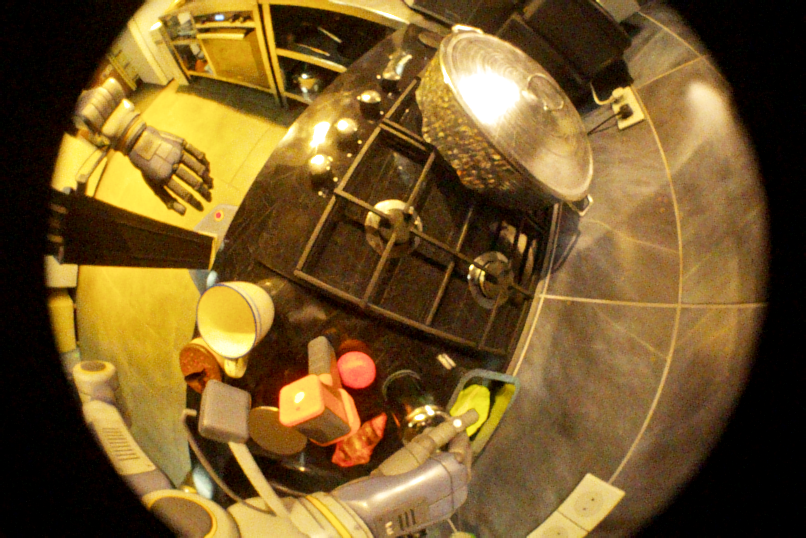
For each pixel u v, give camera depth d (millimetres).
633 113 255
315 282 279
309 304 305
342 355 313
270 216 294
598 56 257
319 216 311
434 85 261
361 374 270
